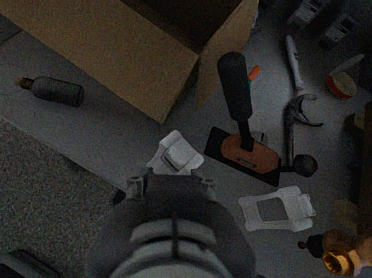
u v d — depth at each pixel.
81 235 1.157
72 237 1.142
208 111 0.485
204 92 0.349
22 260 0.882
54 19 0.307
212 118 0.481
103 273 0.097
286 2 0.774
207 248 0.104
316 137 0.553
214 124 0.476
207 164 0.434
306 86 0.622
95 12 0.278
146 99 0.326
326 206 0.479
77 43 0.315
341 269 0.287
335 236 0.347
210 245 0.105
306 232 0.439
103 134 0.396
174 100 0.353
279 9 0.742
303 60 0.667
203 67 0.292
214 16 0.485
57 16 0.302
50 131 0.371
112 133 0.401
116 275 0.092
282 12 0.740
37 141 1.272
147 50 0.281
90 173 1.289
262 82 0.574
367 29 0.785
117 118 0.416
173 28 0.545
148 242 0.105
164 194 0.115
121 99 0.434
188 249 0.095
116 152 0.390
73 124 0.387
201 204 0.116
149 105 0.331
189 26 0.537
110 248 0.100
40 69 0.409
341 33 0.670
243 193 0.432
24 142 1.250
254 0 0.384
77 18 0.292
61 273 1.072
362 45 0.815
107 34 0.289
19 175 1.180
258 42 0.636
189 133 0.449
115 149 0.391
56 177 1.229
